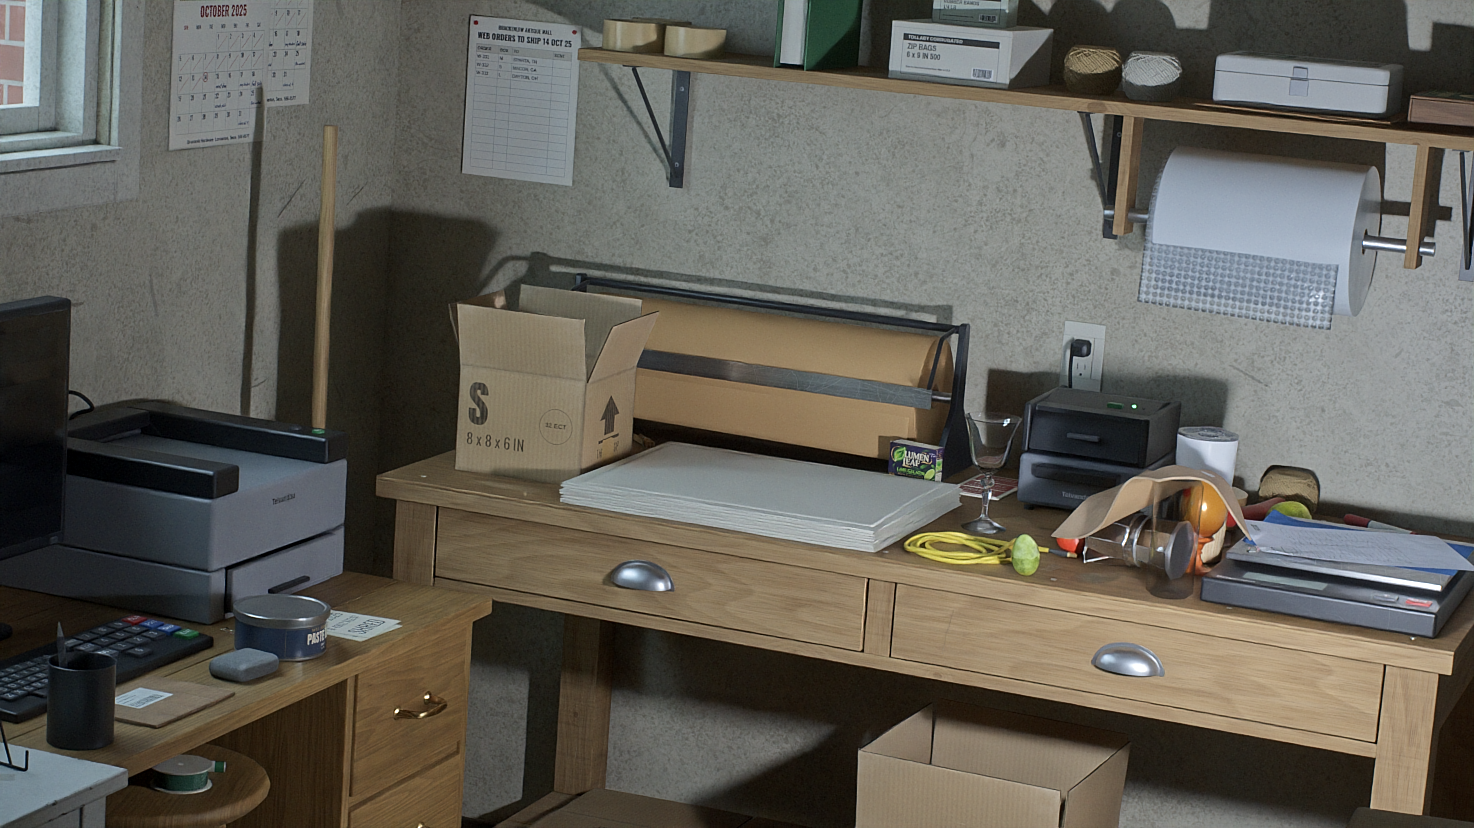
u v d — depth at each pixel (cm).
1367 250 435.7
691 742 506.0
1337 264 423.4
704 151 489.9
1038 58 454.2
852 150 479.7
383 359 519.2
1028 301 471.6
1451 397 447.7
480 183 506.9
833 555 408.1
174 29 442.6
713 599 419.6
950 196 474.3
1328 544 407.2
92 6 426.1
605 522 421.2
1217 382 461.5
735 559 417.3
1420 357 448.7
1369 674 384.2
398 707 408.2
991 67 443.4
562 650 502.0
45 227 419.2
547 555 429.0
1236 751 468.6
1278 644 385.3
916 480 444.4
